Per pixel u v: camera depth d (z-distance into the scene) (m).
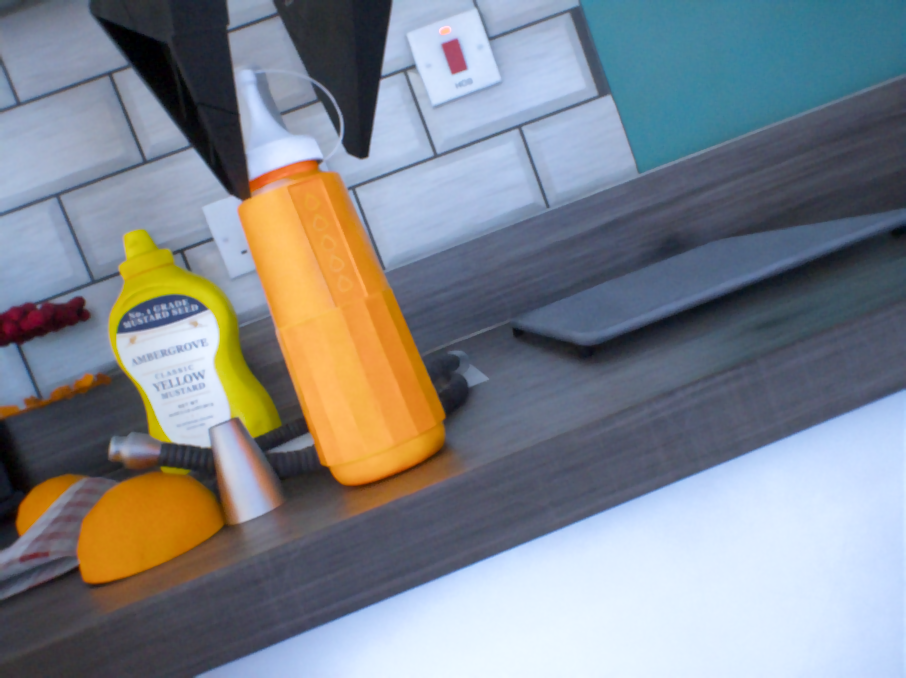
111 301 0.911
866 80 0.979
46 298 0.909
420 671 0.361
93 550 0.379
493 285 0.940
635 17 0.948
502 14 0.931
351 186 0.933
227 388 0.623
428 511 0.334
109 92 0.899
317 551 0.330
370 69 0.388
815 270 0.503
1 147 0.889
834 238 0.493
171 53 0.346
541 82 0.940
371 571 0.333
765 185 0.963
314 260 0.364
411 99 0.932
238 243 0.911
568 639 0.367
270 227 0.365
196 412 0.621
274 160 0.367
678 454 0.342
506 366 0.593
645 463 0.341
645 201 0.951
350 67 0.383
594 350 0.516
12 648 0.327
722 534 0.371
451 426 0.444
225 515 0.407
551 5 0.937
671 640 0.372
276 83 0.912
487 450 0.357
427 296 0.934
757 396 0.344
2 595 0.434
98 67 0.896
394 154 0.930
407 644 0.360
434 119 0.933
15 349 0.909
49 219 0.899
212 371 0.620
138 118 0.902
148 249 0.625
